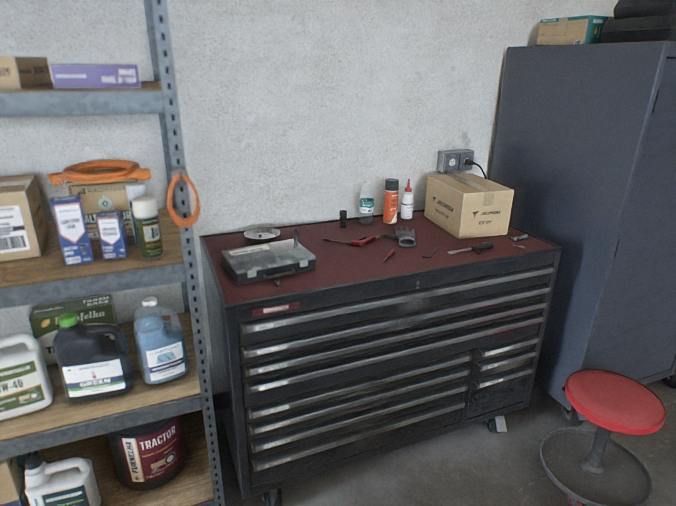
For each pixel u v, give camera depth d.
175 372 1.568
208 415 1.552
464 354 1.853
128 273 1.283
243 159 1.926
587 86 1.808
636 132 1.651
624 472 1.908
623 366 2.159
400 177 2.250
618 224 1.767
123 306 1.955
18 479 1.568
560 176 1.985
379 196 2.243
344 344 1.601
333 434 1.746
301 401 1.590
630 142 1.677
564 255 2.021
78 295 1.253
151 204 1.309
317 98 1.953
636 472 1.909
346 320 1.574
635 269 1.920
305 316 1.470
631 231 1.818
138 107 1.146
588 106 1.815
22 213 1.311
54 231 1.570
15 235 1.323
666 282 2.043
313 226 2.072
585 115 1.833
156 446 1.680
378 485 1.926
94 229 1.493
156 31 1.100
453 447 2.122
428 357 1.793
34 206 1.396
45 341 1.623
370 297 1.574
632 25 1.777
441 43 2.079
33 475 1.501
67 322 1.392
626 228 1.800
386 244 1.877
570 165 1.930
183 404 1.503
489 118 2.325
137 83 1.211
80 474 1.562
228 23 1.723
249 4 1.727
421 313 1.669
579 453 1.999
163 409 1.481
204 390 1.511
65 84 1.140
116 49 1.618
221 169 1.906
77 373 1.429
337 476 1.965
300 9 1.801
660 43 1.536
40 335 1.609
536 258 1.821
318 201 2.128
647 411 1.690
